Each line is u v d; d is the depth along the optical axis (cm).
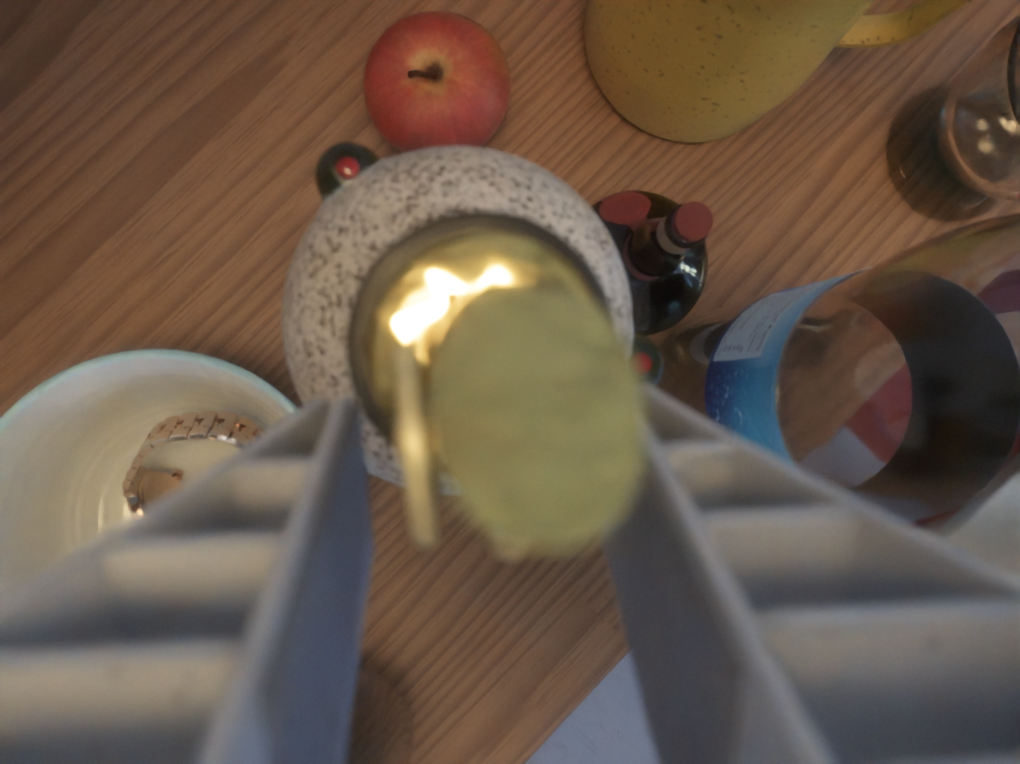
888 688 6.1
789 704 5.1
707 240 45.4
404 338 8.9
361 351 9.9
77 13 42.1
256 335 42.7
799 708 5.0
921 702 6.2
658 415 9.8
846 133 46.3
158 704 5.7
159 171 42.4
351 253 17.0
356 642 9.0
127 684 5.6
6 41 41.7
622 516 9.4
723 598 6.1
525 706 43.9
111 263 42.1
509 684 43.8
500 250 9.0
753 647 5.6
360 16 43.6
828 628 5.9
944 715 6.2
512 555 7.4
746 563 7.4
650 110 41.5
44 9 41.9
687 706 6.7
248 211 42.8
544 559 44.1
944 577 6.7
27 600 6.2
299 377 18.2
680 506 7.4
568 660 44.1
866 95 46.5
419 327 8.9
